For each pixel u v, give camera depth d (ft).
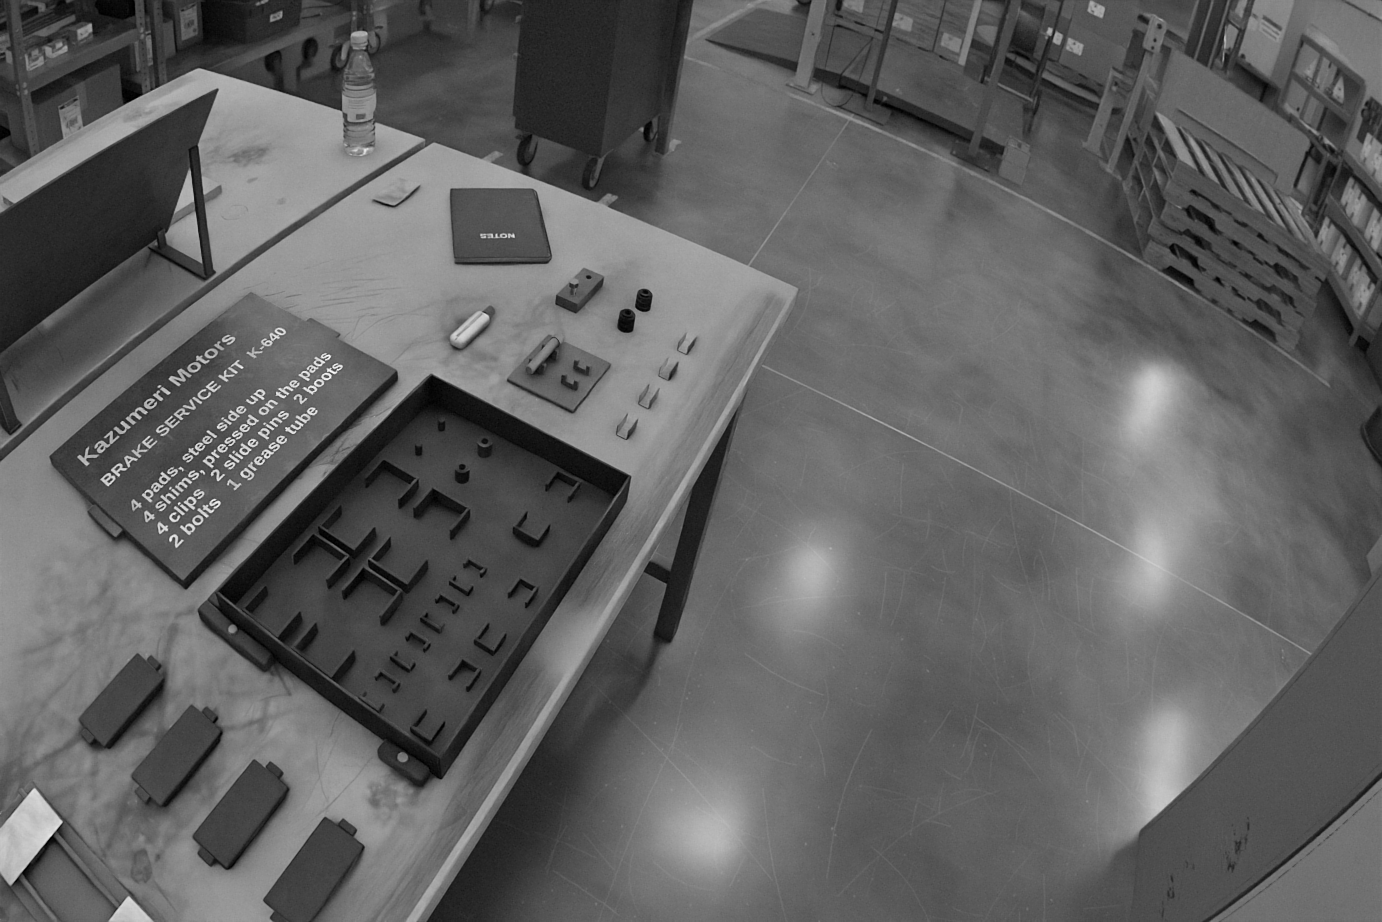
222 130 4.965
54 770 2.008
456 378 3.521
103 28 8.605
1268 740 3.882
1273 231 11.136
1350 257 14.145
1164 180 12.884
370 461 3.106
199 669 2.383
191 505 2.771
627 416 3.497
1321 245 15.648
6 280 2.779
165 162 3.355
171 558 2.597
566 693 2.622
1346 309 13.627
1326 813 2.902
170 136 3.203
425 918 2.048
